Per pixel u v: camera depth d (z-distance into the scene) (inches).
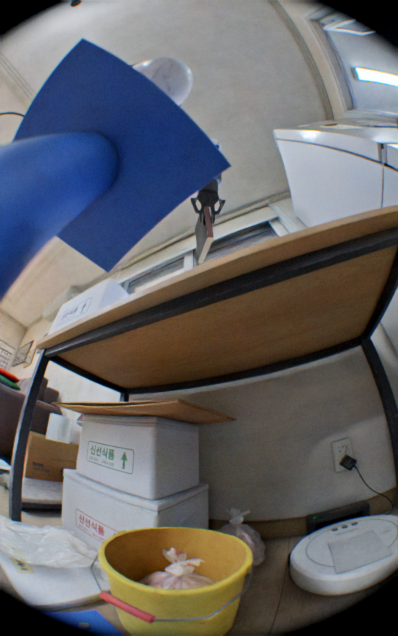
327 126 18.32
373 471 12.06
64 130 5.62
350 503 10.99
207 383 30.63
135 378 32.24
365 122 15.42
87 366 28.88
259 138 43.94
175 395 35.44
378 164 10.56
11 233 2.71
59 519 13.28
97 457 17.85
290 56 16.47
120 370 29.35
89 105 4.87
